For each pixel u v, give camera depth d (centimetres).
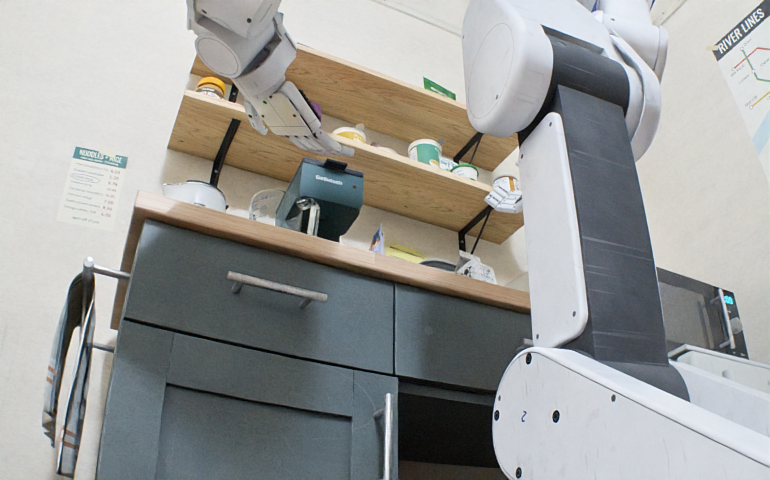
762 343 153.5
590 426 45.2
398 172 158.3
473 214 173.9
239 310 82.9
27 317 113.0
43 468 100.5
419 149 164.9
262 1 65.9
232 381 77.6
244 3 65.9
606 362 54.3
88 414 110.6
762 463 28.6
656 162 212.9
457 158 196.2
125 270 96.0
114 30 158.8
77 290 88.3
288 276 89.1
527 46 67.4
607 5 91.0
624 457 40.4
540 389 53.4
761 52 172.5
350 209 119.3
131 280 77.4
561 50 70.7
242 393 77.4
